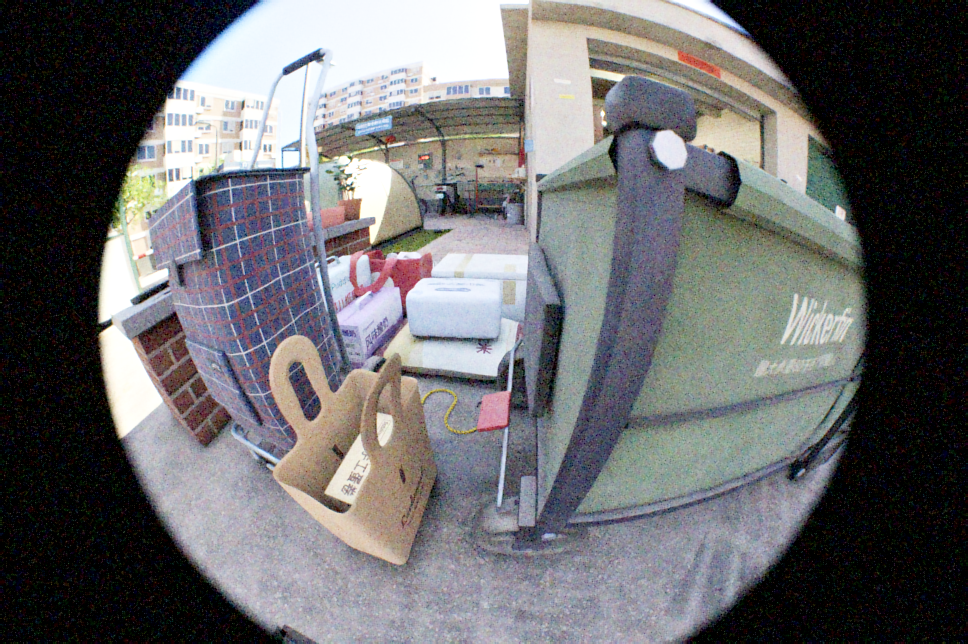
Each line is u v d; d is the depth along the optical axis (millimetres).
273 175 263
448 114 4967
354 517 194
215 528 216
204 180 158
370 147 6597
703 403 128
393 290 1001
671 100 51
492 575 287
